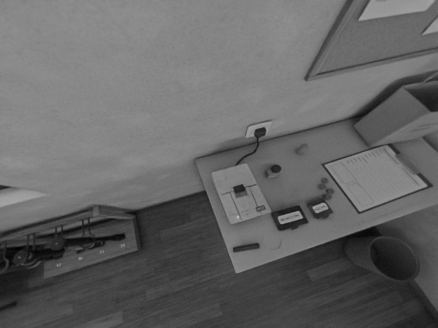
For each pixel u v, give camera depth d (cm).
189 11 25.5
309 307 110.2
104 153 52.5
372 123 72.1
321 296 112.5
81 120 38.4
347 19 32.6
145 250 124.4
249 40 32.4
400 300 111.5
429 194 67.5
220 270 118.9
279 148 76.6
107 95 34.5
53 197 70.7
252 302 111.4
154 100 39.1
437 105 70.1
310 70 43.6
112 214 105.5
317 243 60.3
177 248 124.8
